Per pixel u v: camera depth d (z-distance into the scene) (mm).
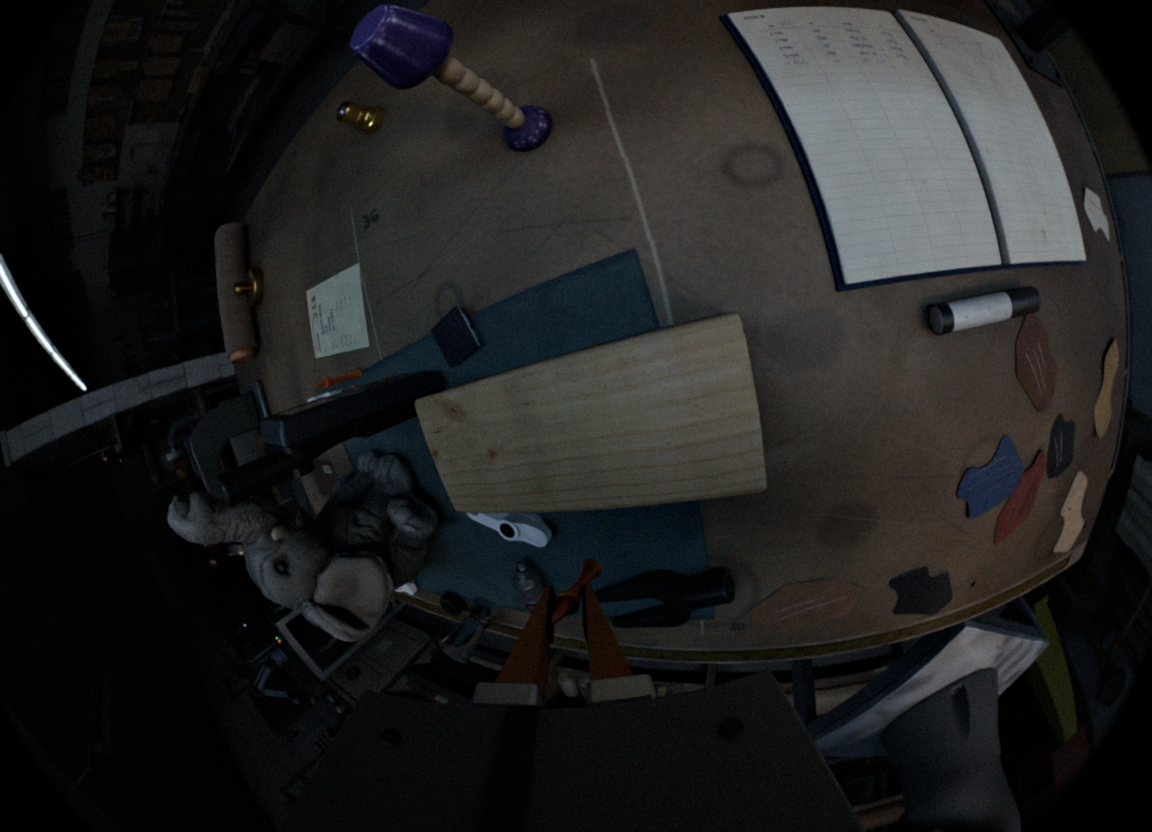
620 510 283
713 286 208
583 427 174
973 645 142
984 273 108
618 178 210
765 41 123
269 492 3287
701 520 256
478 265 273
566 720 66
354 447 426
